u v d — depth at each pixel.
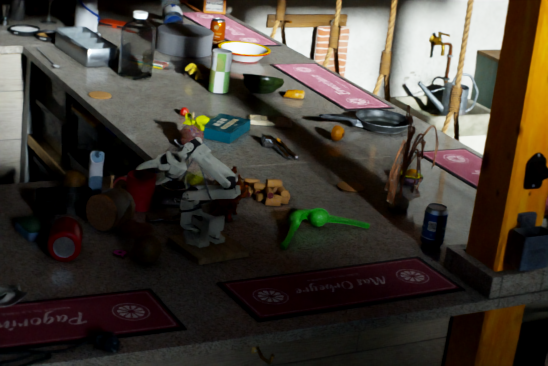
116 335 2.787
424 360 3.420
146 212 3.502
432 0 7.017
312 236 3.474
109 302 2.936
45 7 5.718
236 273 3.185
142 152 3.998
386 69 5.207
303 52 6.733
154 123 4.264
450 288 3.233
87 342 2.709
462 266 3.295
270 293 3.086
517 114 3.105
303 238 3.454
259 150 4.119
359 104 4.749
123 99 4.485
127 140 4.103
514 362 3.604
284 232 3.479
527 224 3.203
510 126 3.132
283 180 3.874
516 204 3.178
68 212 3.421
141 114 4.342
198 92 4.672
